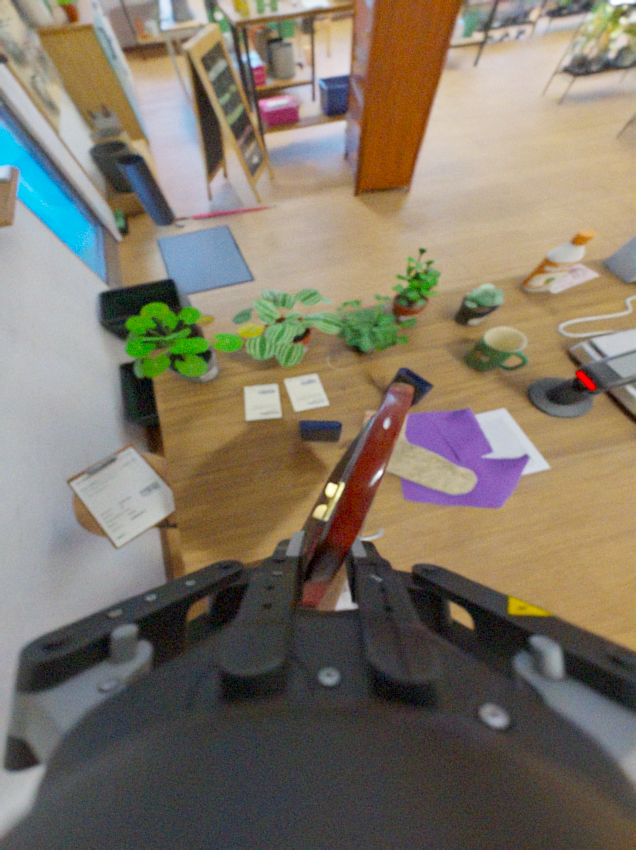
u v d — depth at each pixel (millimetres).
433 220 2287
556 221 2210
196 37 1711
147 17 4100
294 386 652
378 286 2005
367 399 632
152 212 2297
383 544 1307
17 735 55
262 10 1948
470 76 3409
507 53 3650
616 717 51
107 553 992
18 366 934
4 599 659
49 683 57
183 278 2126
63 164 1836
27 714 55
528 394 613
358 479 112
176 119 3292
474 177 2514
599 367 468
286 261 2162
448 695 50
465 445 563
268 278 2092
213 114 2166
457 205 2355
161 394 663
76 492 836
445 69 3530
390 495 542
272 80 3155
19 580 703
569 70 2852
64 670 59
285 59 3000
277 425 615
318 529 203
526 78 3313
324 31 4342
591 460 552
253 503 548
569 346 666
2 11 1712
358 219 2339
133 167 1985
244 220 2407
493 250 2105
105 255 2022
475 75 3414
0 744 563
